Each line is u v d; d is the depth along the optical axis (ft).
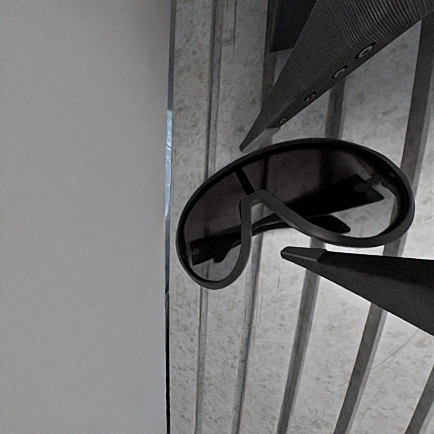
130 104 0.265
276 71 0.305
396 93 0.246
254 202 0.232
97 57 0.198
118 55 0.229
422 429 0.279
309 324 0.335
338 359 0.318
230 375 0.414
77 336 0.199
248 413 0.409
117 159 0.248
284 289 0.342
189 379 0.467
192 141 0.377
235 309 0.387
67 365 0.186
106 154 0.227
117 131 0.243
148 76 0.304
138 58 0.272
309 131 0.294
